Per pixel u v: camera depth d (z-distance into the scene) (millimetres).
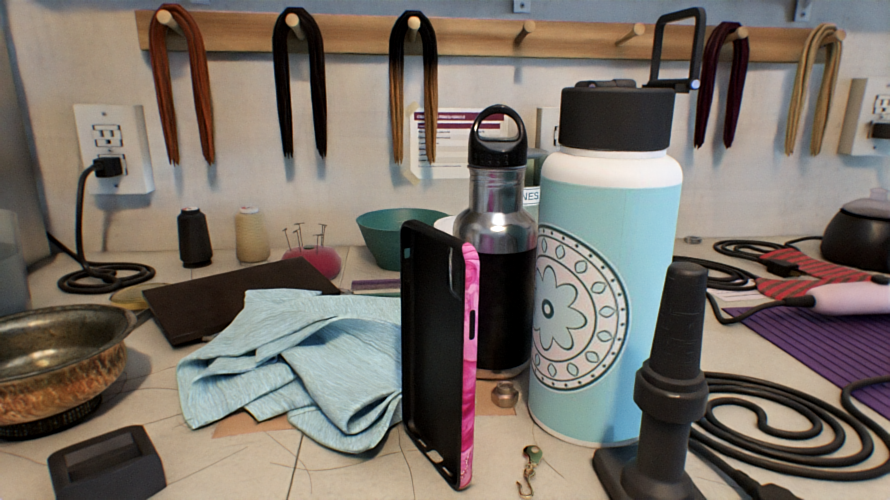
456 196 829
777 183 891
